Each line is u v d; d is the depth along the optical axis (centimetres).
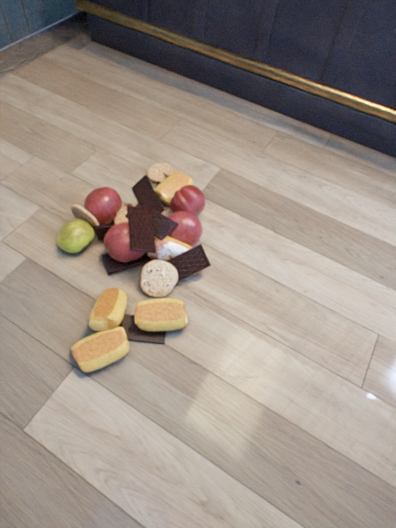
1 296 93.9
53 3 153.7
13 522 67.4
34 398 80.1
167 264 94.5
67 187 117.5
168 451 75.6
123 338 83.7
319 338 92.2
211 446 76.5
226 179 123.8
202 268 97.0
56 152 126.9
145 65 163.9
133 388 82.5
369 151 137.0
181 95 151.6
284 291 99.6
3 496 69.6
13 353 85.5
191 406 80.9
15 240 104.3
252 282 100.7
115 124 137.9
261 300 97.5
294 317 95.2
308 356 89.2
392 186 126.5
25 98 144.3
